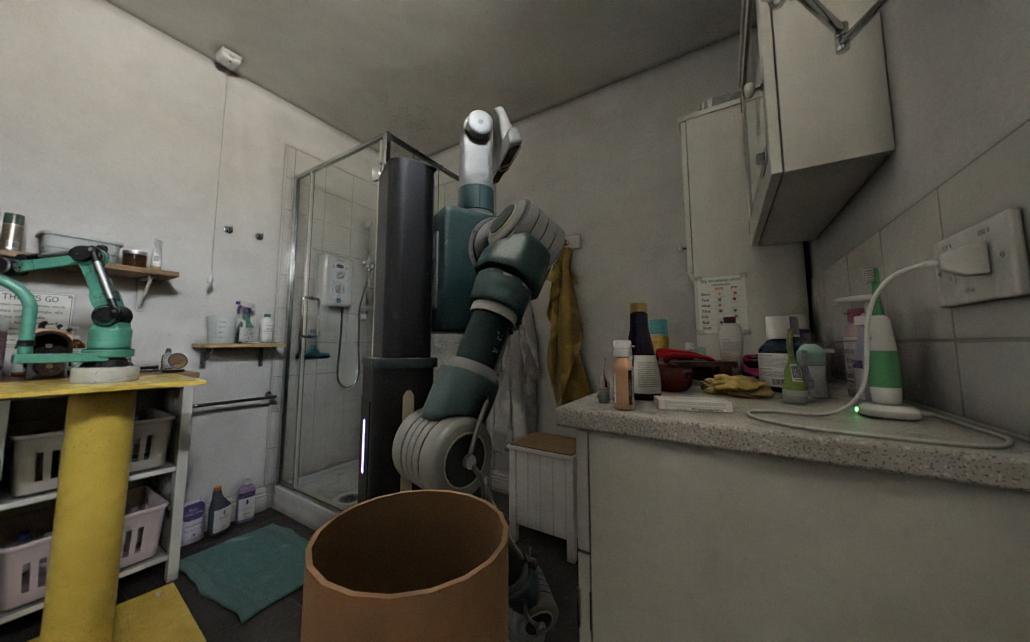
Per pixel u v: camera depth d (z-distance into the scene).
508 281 0.480
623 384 0.488
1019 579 0.292
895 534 0.332
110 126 1.541
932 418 0.446
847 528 0.349
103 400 1.020
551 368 1.965
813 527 0.363
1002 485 0.293
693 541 0.419
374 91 2.098
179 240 1.720
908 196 0.550
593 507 0.486
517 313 0.491
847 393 0.672
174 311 1.691
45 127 1.391
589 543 0.488
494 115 0.702
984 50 0.383
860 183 0.701
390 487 0.518
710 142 1.333
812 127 0.640
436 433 0.391
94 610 0.987
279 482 2.001
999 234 0.348
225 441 1.837
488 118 0.693
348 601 0.063
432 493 0.108
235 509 1.846
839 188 0.724
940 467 0.312
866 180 0.688
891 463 0.329
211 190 1.839
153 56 1.672
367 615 0.063
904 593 0.326
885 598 0.332
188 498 1.701
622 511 0.465
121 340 1.075
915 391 0.544
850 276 0.788
